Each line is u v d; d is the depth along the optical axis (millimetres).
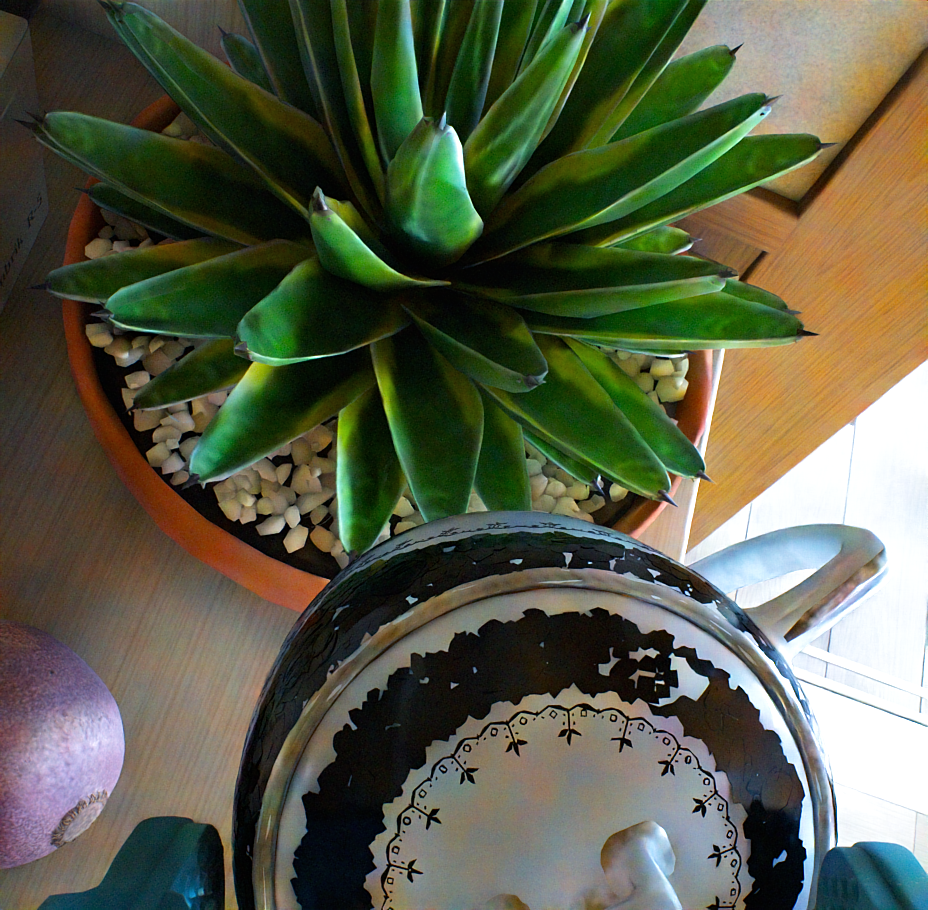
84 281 380
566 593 157
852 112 604
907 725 1625
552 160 413
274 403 373
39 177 542
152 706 488
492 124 333
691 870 154
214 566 415
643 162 370
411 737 150
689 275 331
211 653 504
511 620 155
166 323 321
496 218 419
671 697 155
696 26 584
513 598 156
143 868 144
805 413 825
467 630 154
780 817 160
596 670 153
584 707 152
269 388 374
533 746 150
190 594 513
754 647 162
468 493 345
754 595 1651
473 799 149
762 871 159
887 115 586
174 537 418
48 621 492
